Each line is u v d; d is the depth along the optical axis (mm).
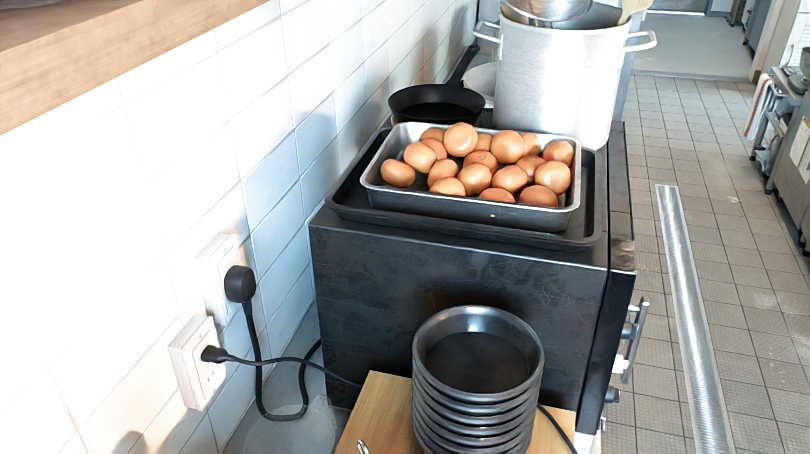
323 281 892
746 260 2753
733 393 2101
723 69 4979
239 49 873
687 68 5007
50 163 573
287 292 1163
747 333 2352
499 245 795
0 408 557
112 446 719
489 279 809
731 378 2159
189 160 791
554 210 768
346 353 962
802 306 2484
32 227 563
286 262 1138
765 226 2990
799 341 2313
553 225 792
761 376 2166
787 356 2247
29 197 555
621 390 2119
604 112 991
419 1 1831
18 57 195
